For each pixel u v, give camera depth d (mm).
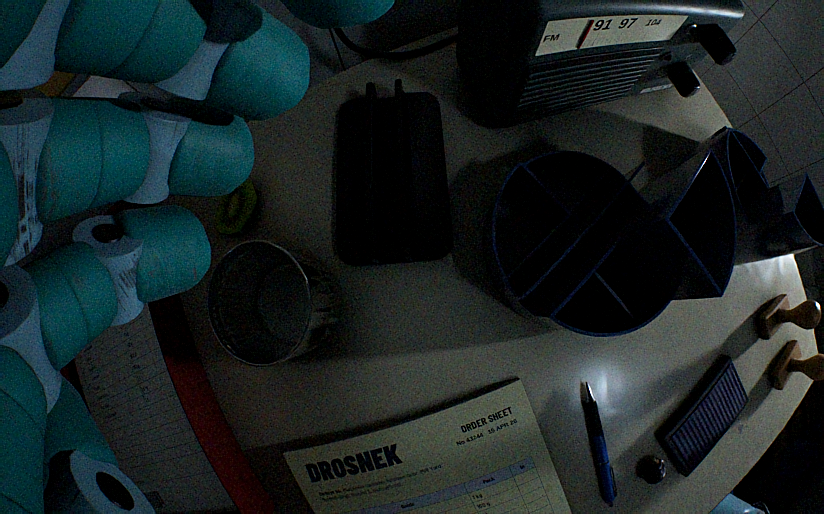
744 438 217
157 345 214
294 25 261
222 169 59
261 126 281
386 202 258
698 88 227
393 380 236
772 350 239
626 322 192
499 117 251
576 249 257
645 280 192
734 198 199
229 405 223
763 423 219
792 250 167
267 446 217
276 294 244
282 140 277
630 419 229
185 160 50
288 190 267
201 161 54
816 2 279
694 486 207
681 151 287
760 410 223
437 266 256
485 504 206
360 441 217
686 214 188
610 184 263
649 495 209
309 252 256
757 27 481
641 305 204
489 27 187
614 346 244
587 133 286
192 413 180
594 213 220
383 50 361
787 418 217
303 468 208
